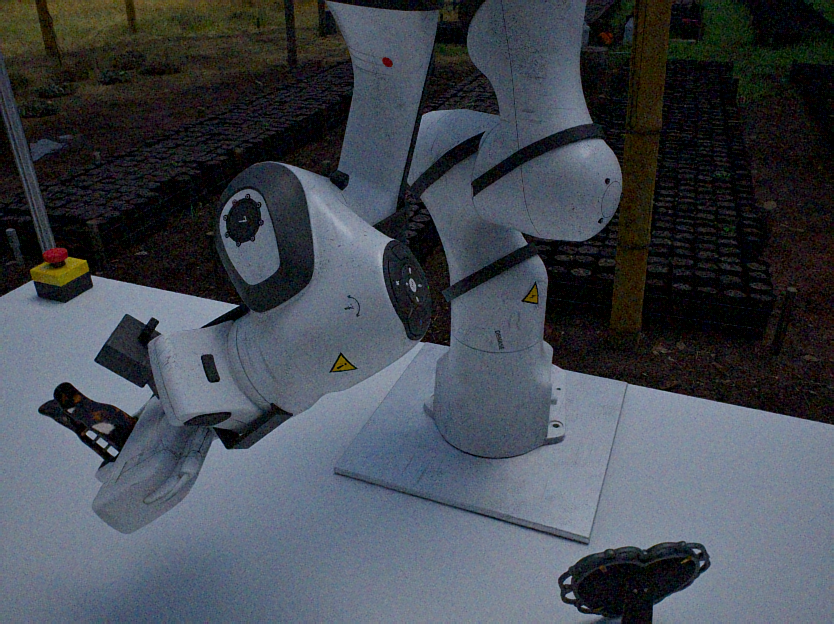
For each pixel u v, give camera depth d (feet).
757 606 2.182
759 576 2.282
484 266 2.488
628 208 7.293
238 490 2.676
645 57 6.511
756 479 2.676
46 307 3.987
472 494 2.591
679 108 15.825
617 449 2.844
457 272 2.526
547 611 2.184
